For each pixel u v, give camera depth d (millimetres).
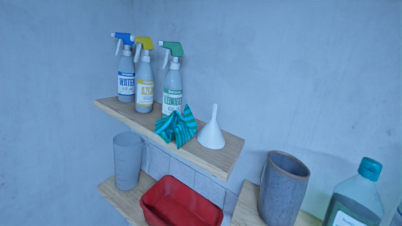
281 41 493
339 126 450
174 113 504
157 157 840
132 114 615
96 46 673
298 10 461
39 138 565
